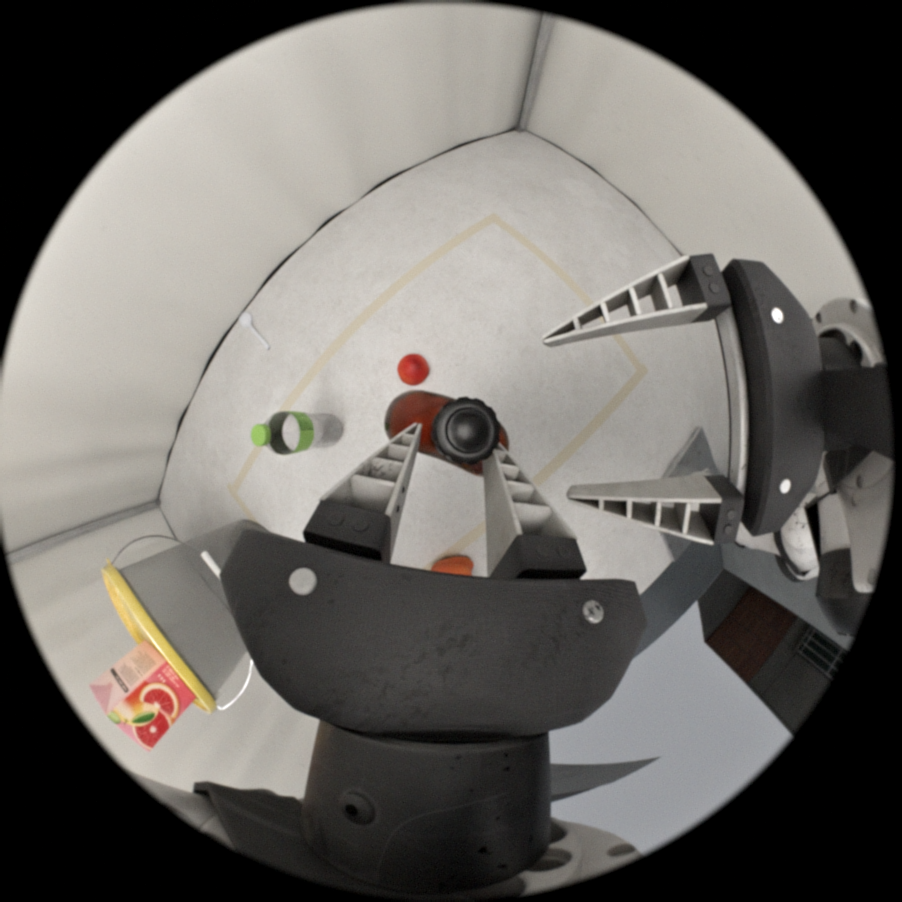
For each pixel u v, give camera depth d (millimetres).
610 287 388
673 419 416
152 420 364
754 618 977
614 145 205
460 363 426
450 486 453
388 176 363
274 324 426
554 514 80
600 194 344
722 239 196
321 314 422
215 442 466
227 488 479
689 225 251
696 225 233
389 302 415
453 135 299
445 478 452
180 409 443
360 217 388
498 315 411
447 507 458
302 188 265
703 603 1368
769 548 152
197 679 130
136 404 284
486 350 421
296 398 444
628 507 89
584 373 417
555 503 450
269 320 425
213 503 488
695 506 367
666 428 420
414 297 413
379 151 275
